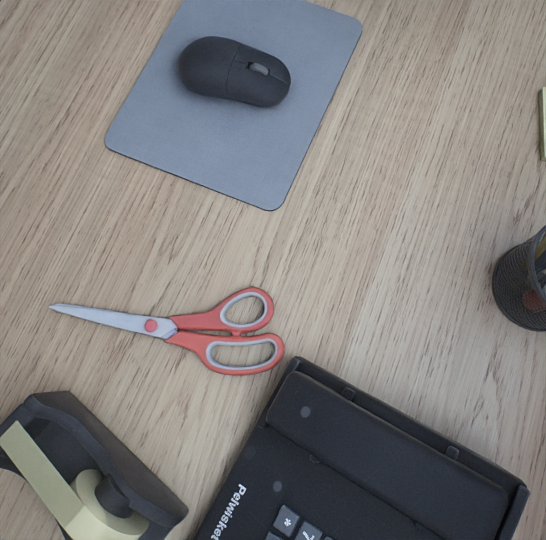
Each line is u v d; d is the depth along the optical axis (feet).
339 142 1.597
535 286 1.168
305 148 1.577
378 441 1.115
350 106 1.629
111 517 1.154
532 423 1.390
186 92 1.622
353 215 1.536
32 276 1.482
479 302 1.473
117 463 1.243
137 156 1.566
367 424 1.135
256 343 1.406
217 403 1.397
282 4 1.709
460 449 1.189
